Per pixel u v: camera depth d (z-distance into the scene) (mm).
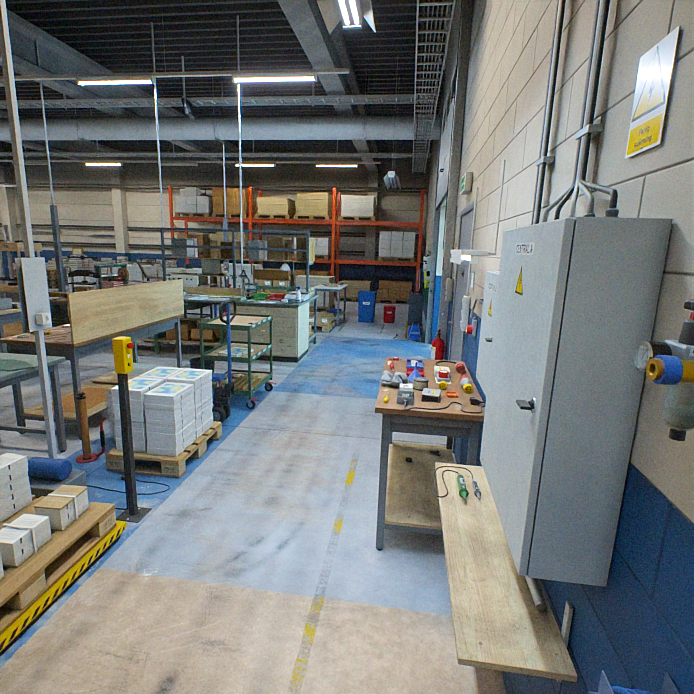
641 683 866
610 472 963
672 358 517
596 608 1072
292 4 4922
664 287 870
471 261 2464
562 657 1160
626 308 891
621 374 918
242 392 4799
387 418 2475
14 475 2492
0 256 7849
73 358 3847
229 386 4367
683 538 767
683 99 845
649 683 840
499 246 2509
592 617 1091
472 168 3902
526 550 1029
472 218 3713
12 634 1938
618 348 908
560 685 1264
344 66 7924
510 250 1332
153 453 3469
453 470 2134
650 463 881
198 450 3703
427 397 2617
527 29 2151
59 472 2891
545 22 1839
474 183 3713
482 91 3571
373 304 10761
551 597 1374
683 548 766
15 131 2915
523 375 1104
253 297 7216
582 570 1019
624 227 861
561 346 924
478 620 1269
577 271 889
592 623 1089
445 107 6967
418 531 2596
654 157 935
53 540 2299
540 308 998
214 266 7584
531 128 1961
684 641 748
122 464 3449
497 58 2956
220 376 4365
